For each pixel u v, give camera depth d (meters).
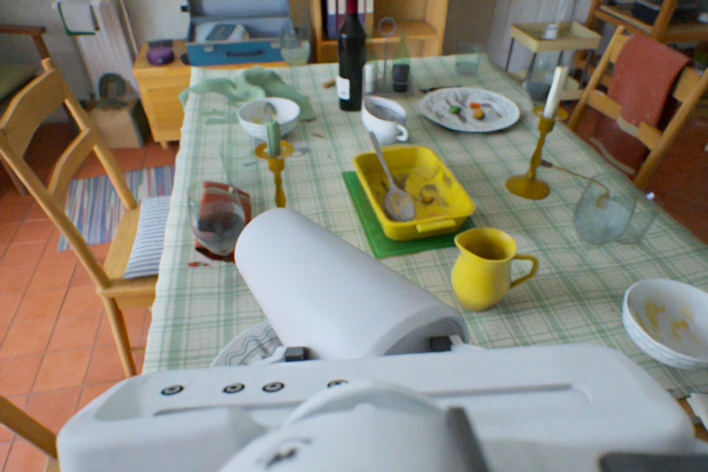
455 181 0.923
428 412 0.132
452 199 0.926
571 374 0.163
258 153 0.786
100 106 2.547
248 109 1.185
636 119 1.330
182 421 0.130
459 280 0.716
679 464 0.087
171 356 0.670
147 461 0.128
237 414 0.132
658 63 1.250
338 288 0.250
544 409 0.141
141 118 2.620
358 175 0.941
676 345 0.694
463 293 0.717
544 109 0.923
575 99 3.025
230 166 1.068
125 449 0.128
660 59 1.247
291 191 0.998
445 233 0.880
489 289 0.696
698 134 2.790
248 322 0.725
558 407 0.141
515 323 0.734
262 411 0.160
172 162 2.519
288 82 1.419
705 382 0.657
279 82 1.404
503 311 0.749
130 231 1.361
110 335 1.652
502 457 0.081
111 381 1.517
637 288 0.717
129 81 2.696
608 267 0.824
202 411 0.134
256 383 0.177
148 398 0.171
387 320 0.225
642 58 1.296
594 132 1.517
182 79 2.382
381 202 0.952
